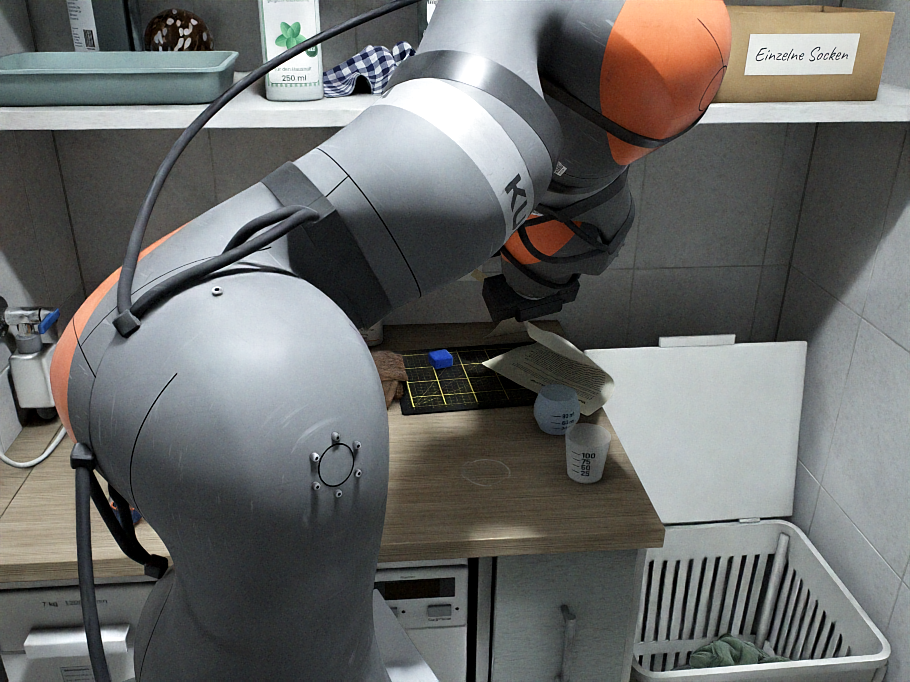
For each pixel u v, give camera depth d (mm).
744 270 1565
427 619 1069
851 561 1392
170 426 419
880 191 1278
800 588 1569
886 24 1049
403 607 1056
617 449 1156
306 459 429
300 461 427
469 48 555
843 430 1403
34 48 1286
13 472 1094
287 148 1391
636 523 1004
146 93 1006
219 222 516
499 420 1226
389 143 519
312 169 526
